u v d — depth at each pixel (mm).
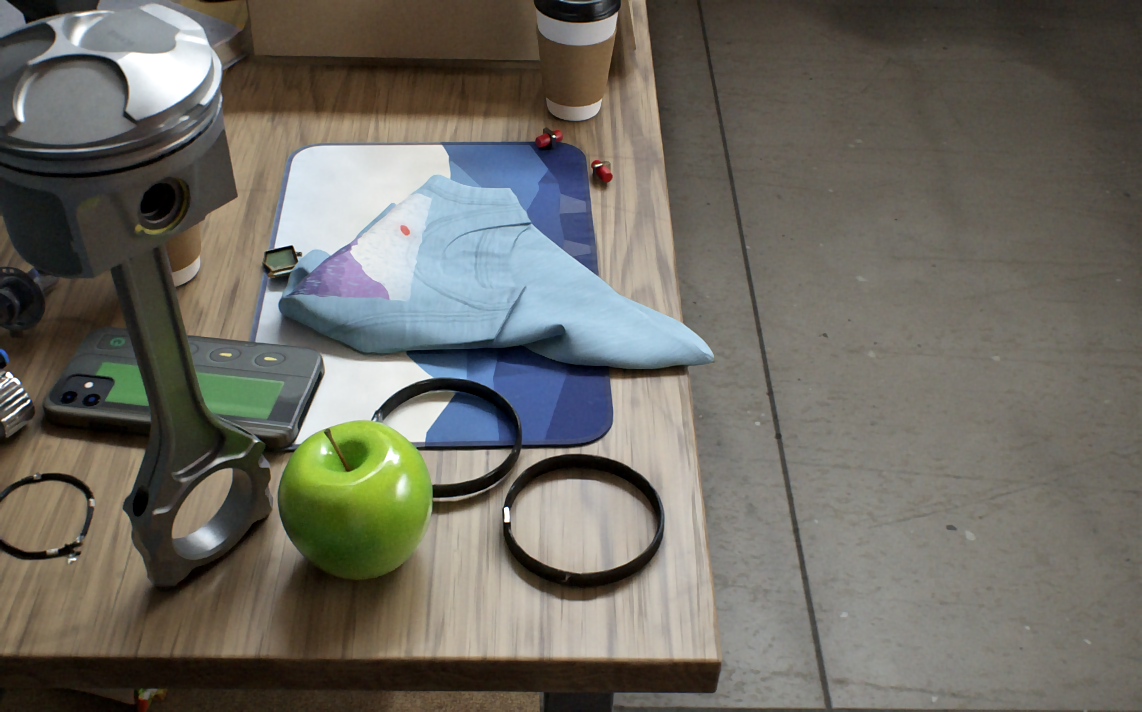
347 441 637
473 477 717
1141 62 2838
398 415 750
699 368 2045
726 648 1645
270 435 718
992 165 2510
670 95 2681
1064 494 1860
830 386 2021
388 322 784
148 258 539
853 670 1625
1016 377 2048
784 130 2589
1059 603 1712
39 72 458
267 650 628
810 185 2443
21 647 626
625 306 827
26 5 761
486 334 780
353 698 1326
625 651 633
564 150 967
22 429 737
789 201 2401
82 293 830
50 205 463
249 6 1013
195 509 695
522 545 682
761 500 1837
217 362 764
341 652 628
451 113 1007
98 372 757
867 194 2425
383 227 851
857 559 1760
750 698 1590
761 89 2709
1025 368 2064
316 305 788
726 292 2192
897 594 1717
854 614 1690
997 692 1605
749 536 1786
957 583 1733
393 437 636
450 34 1028
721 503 1831
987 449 1925
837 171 2481
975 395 2014
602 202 921
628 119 1007
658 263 869
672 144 2539
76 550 672
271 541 679
